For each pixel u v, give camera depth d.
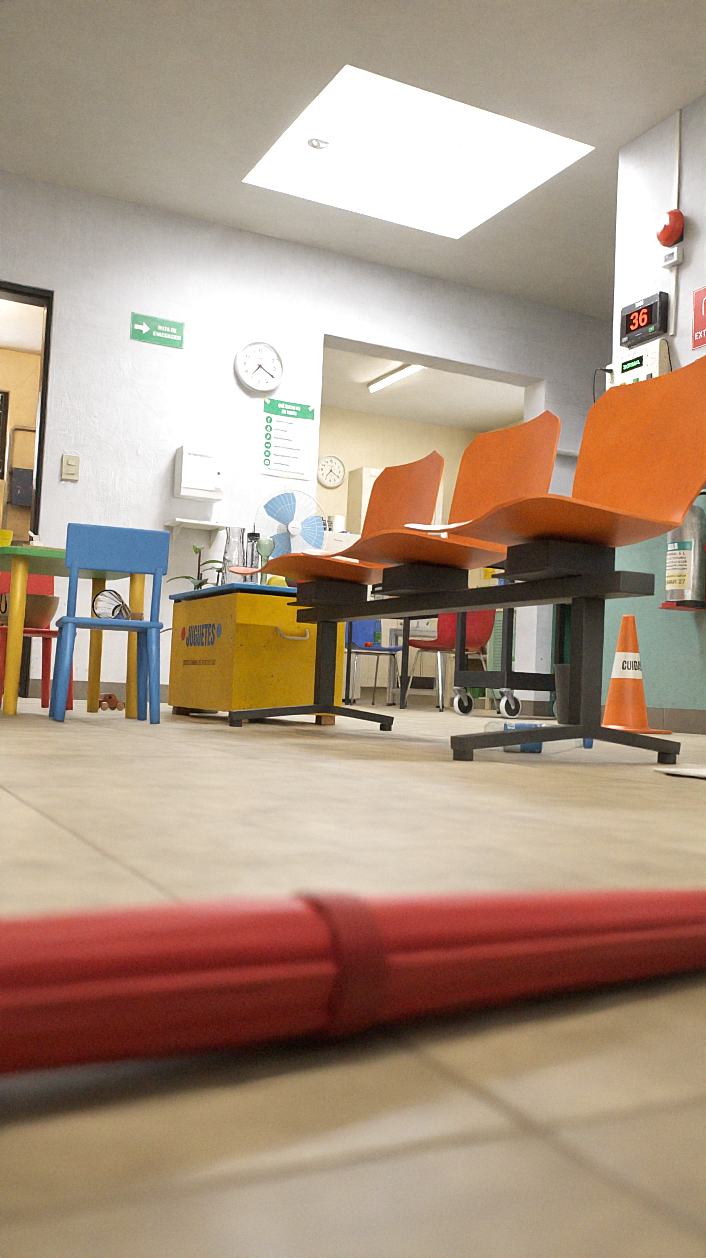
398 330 6.561
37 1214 0.235
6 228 5.535
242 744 2.108
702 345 4.465
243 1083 0.315
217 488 5.860
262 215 5.923
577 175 5.310
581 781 1.547
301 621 3.189
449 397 9.386
